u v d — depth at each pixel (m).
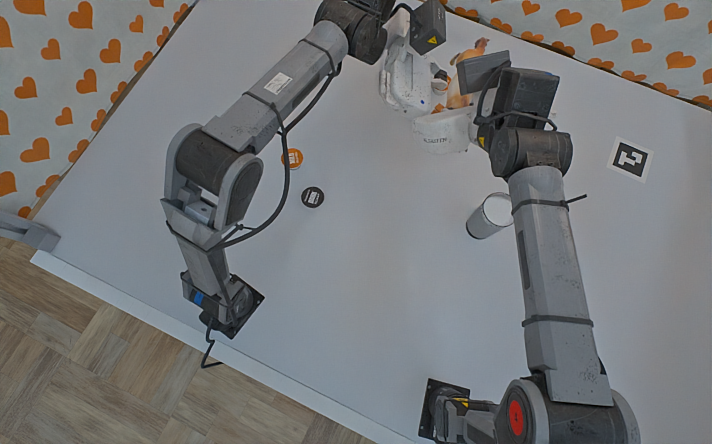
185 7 0.930
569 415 0.292
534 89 0.429
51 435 1.288
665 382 0.704
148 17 0.835
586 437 0.287
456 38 0.927
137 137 0.831
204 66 0.888
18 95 0.650
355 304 0.735
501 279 0.755
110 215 0.777
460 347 0.715
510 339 0.721
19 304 1.412
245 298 0.620
